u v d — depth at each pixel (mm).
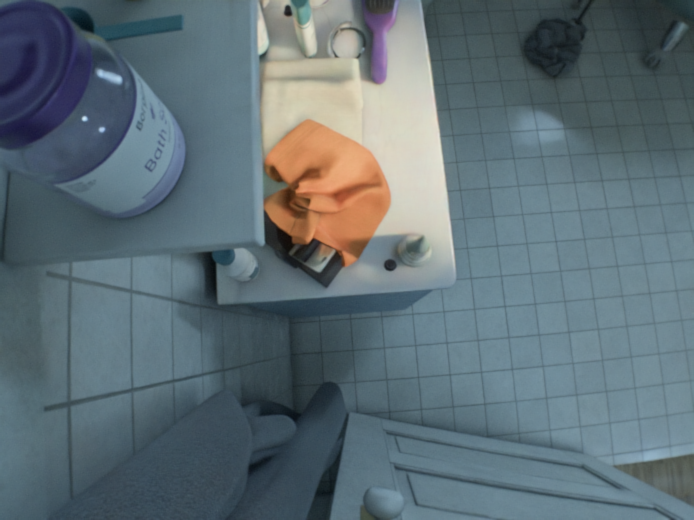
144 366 494
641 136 1607
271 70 734
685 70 1648
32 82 182
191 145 301
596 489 961
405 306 1264
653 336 1480
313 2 766
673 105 1624
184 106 306
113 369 429
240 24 316
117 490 288
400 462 943
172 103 307
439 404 1475
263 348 1105
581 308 1508
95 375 398
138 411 470
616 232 1549
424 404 1477
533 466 1136
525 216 1573
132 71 229
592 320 1500
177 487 310
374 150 729
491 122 1639
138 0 320
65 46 183
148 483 304
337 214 708
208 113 305
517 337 1502
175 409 565
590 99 1641
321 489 1443
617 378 1462
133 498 282
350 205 681
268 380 1130
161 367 537
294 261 663
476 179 1604
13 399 293
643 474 1393
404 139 730
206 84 309
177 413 569
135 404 465
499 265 1547
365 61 758
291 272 700
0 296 291
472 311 1524
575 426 1442
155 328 531
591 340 1488
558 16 1709
